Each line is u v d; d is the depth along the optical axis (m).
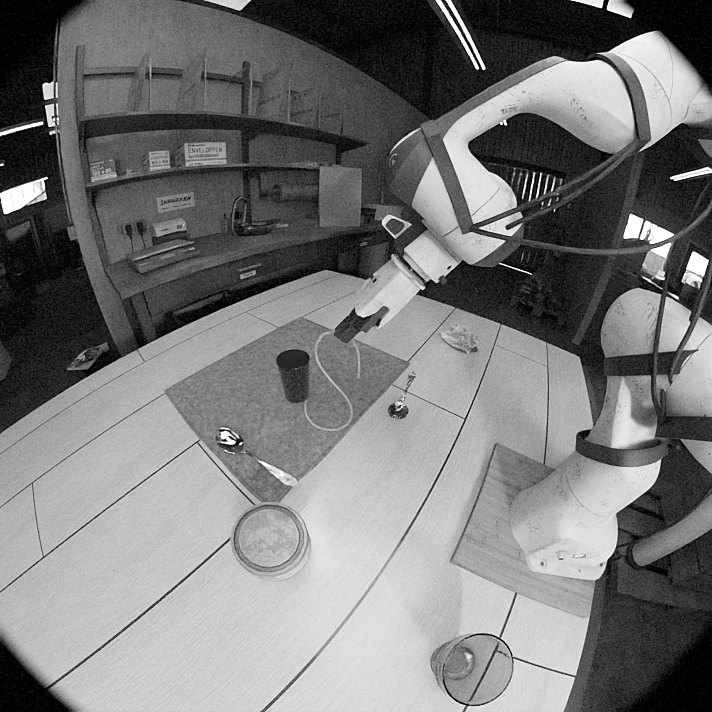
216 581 0.259
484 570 0.276
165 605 0.210
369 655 0.198
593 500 0.205
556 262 4.252
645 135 0.093
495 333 0.887
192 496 0.362
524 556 0.282
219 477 0.401
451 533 0.341
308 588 0.271
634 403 0.173
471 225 0.228
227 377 0.615
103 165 0.689
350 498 0.394
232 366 0.652
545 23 1.550
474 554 0.298
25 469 0.287
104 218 0.935
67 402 0.474
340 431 0.504
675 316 0.130
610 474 0.187
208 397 0.553
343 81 1.656
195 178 1.270
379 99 2.103
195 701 0.114
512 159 3.788
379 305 0.378
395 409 0.561
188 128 1.011
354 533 0.344
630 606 0.441
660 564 0.464
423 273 0.363
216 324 0.843
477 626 0.218
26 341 1.923
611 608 0.483
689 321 0.117
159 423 0.478
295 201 2.020
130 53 0.499
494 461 0.436
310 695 0.150
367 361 0.698
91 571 0.206
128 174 0.787
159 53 0.611
